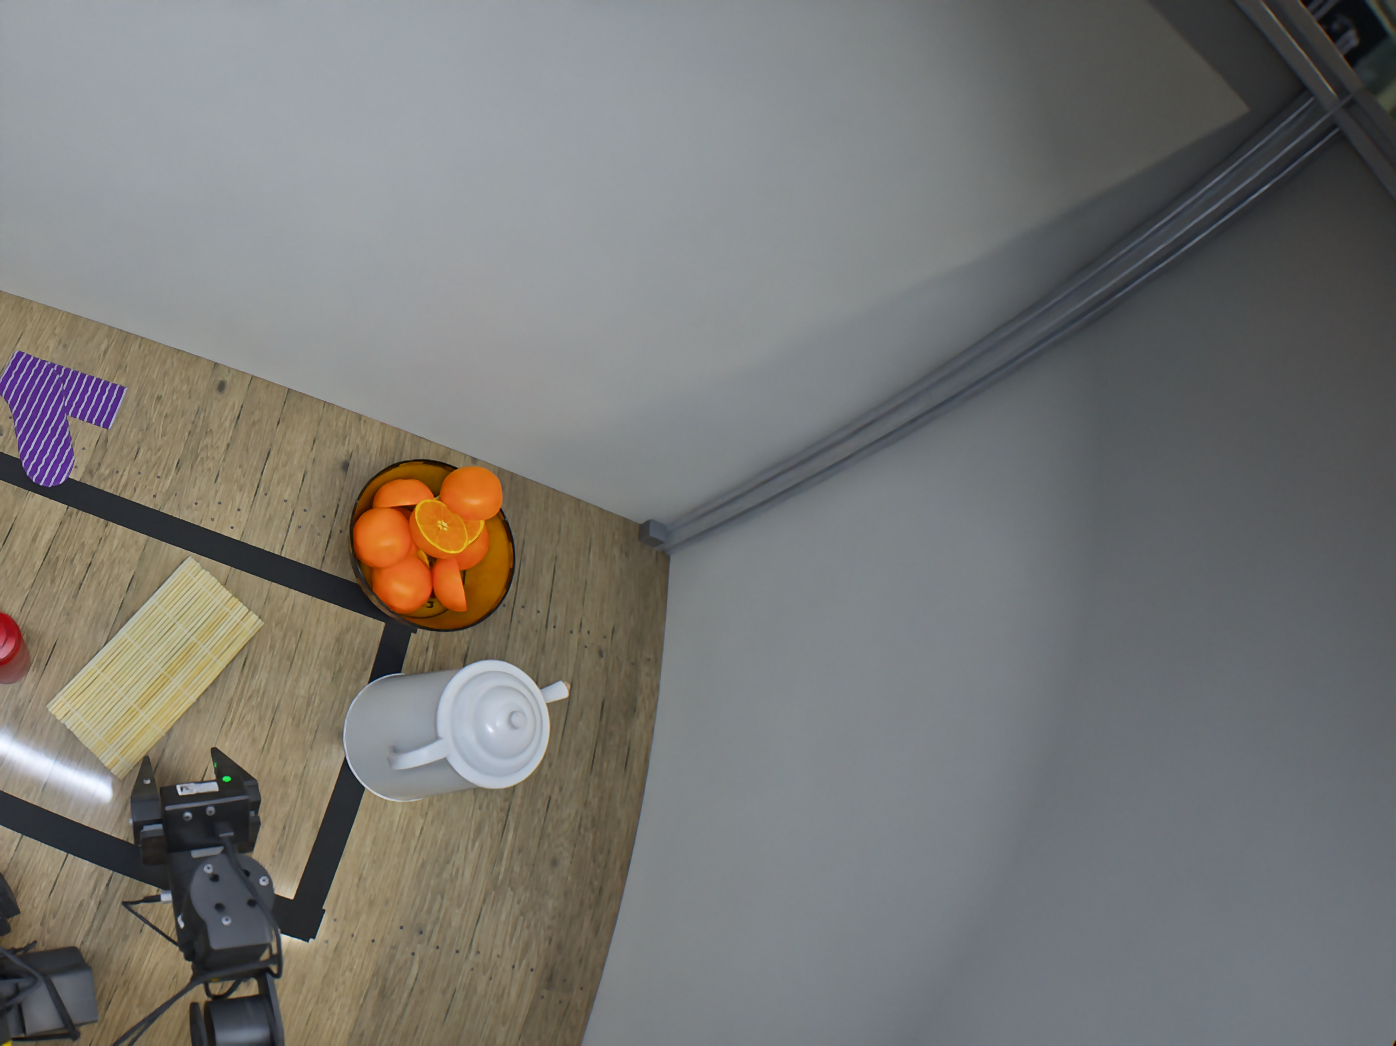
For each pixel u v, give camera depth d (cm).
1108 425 24.2
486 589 74.0
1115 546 22.2
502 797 69.8
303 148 60.3
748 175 40.7
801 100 33.9
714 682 64.1
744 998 40.2
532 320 64.7
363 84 52.1
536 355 68.4
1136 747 16.9
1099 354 25.5
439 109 50.8
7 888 56.2
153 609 80.5
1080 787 20.0
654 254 51.2
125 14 55.5
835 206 37.9
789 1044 33.1
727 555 69.4
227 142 63.4
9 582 83.3
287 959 63.9
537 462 83.3
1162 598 17.8
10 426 92.2
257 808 57.2
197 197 71.2
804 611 54.0
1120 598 21.0
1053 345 29.9
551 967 60.5
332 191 63.1
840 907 35.8
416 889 66.2
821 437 55.5
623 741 71.2
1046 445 29.8
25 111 69.9
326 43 50.3
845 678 45.7
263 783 72.4
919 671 37.6
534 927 62.9
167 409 92.7
